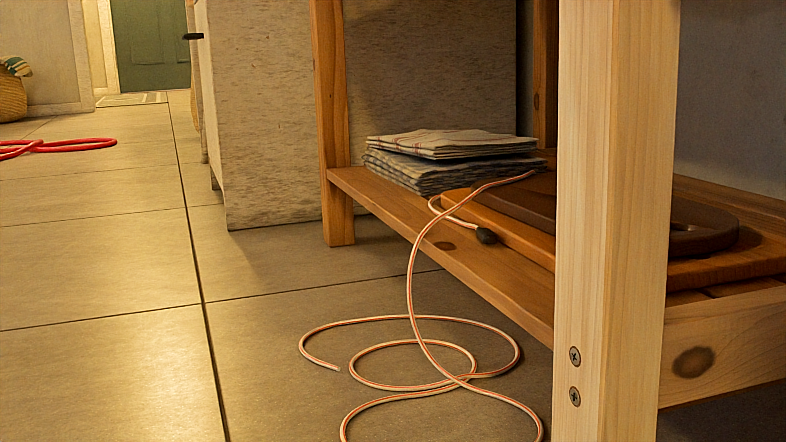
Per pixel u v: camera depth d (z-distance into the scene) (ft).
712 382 1.145
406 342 2.522
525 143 3.120
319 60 3.509
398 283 3.159
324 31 3.484
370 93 4.246
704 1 2.990
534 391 2.152
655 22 0.917
